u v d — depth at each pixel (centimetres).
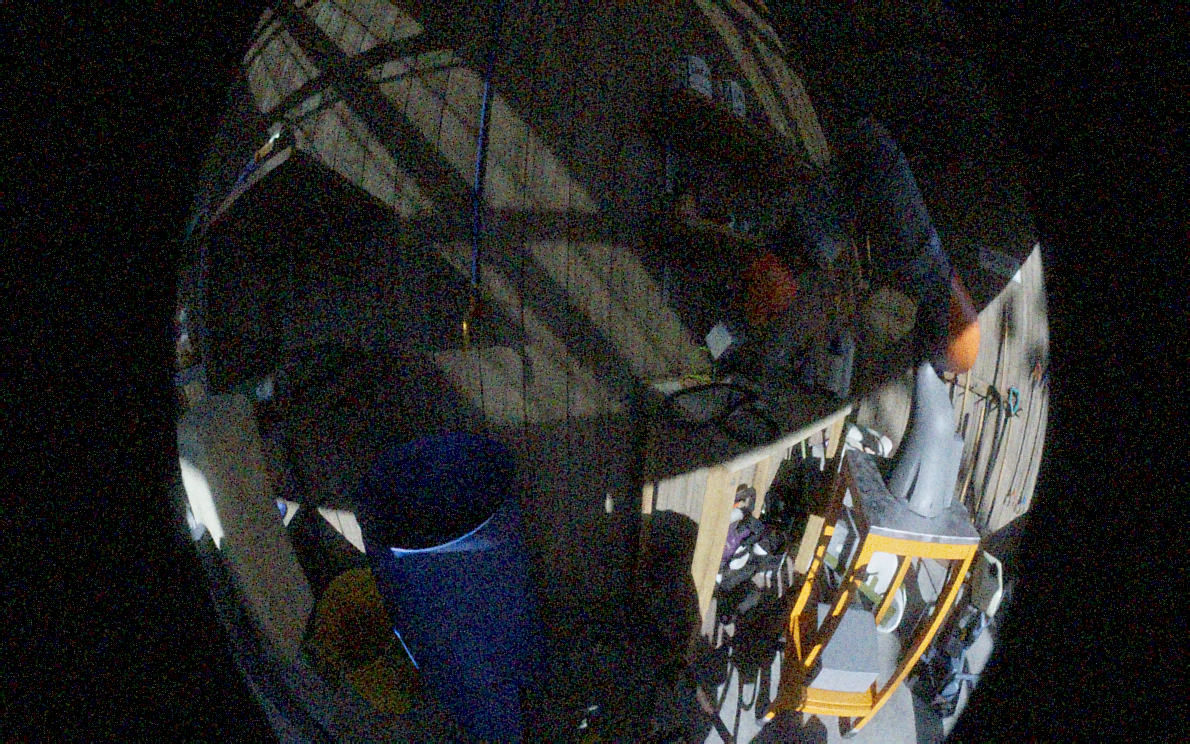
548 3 61.9
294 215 30.3
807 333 136.8
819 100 117.2
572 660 88.2
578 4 65.4
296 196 24.6
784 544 104.7
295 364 33.1
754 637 90.2
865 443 147.0
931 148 70.2
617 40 73.6
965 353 21.7
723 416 65.8
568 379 90.5
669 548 122.6
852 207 38.9
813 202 43.0
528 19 61.5
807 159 117.6
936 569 60.9
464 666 40.8
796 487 164.1
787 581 99.0
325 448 60.1
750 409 73.4
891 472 44.3
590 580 109.2
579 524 101.7
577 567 105.3
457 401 78.3
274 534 14.6
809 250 46.8
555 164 76.6
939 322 28.3
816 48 112.0
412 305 68.4
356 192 39.5
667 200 91.7
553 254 81.8
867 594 71.8
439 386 75.4
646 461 98.1
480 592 43.8
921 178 89.0
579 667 85.7
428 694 57.9
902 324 131.6
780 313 59.3
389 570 34.5
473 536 43.3
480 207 71.2
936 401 31.8
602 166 81.7
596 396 94.9
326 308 55.2
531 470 91.1
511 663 49.9
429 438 71.3
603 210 84.6
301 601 16.5
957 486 69.5
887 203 28.4
